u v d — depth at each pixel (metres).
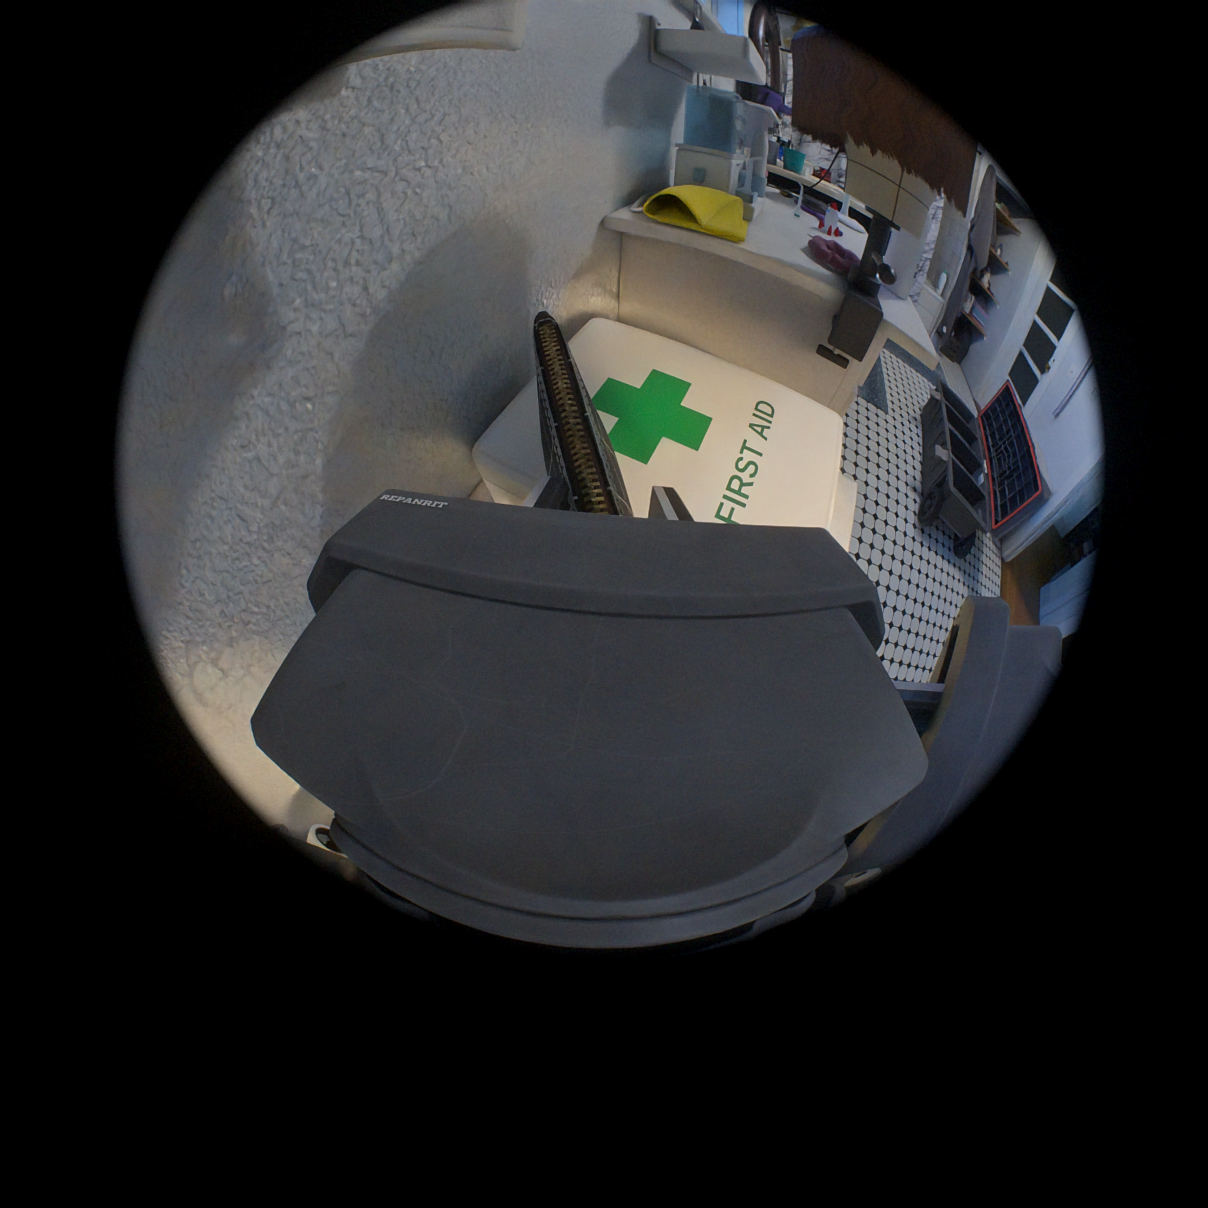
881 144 0.070
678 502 0.111
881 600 0.840
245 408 0.095
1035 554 0.709
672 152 0.362
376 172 0.094
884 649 0.745
